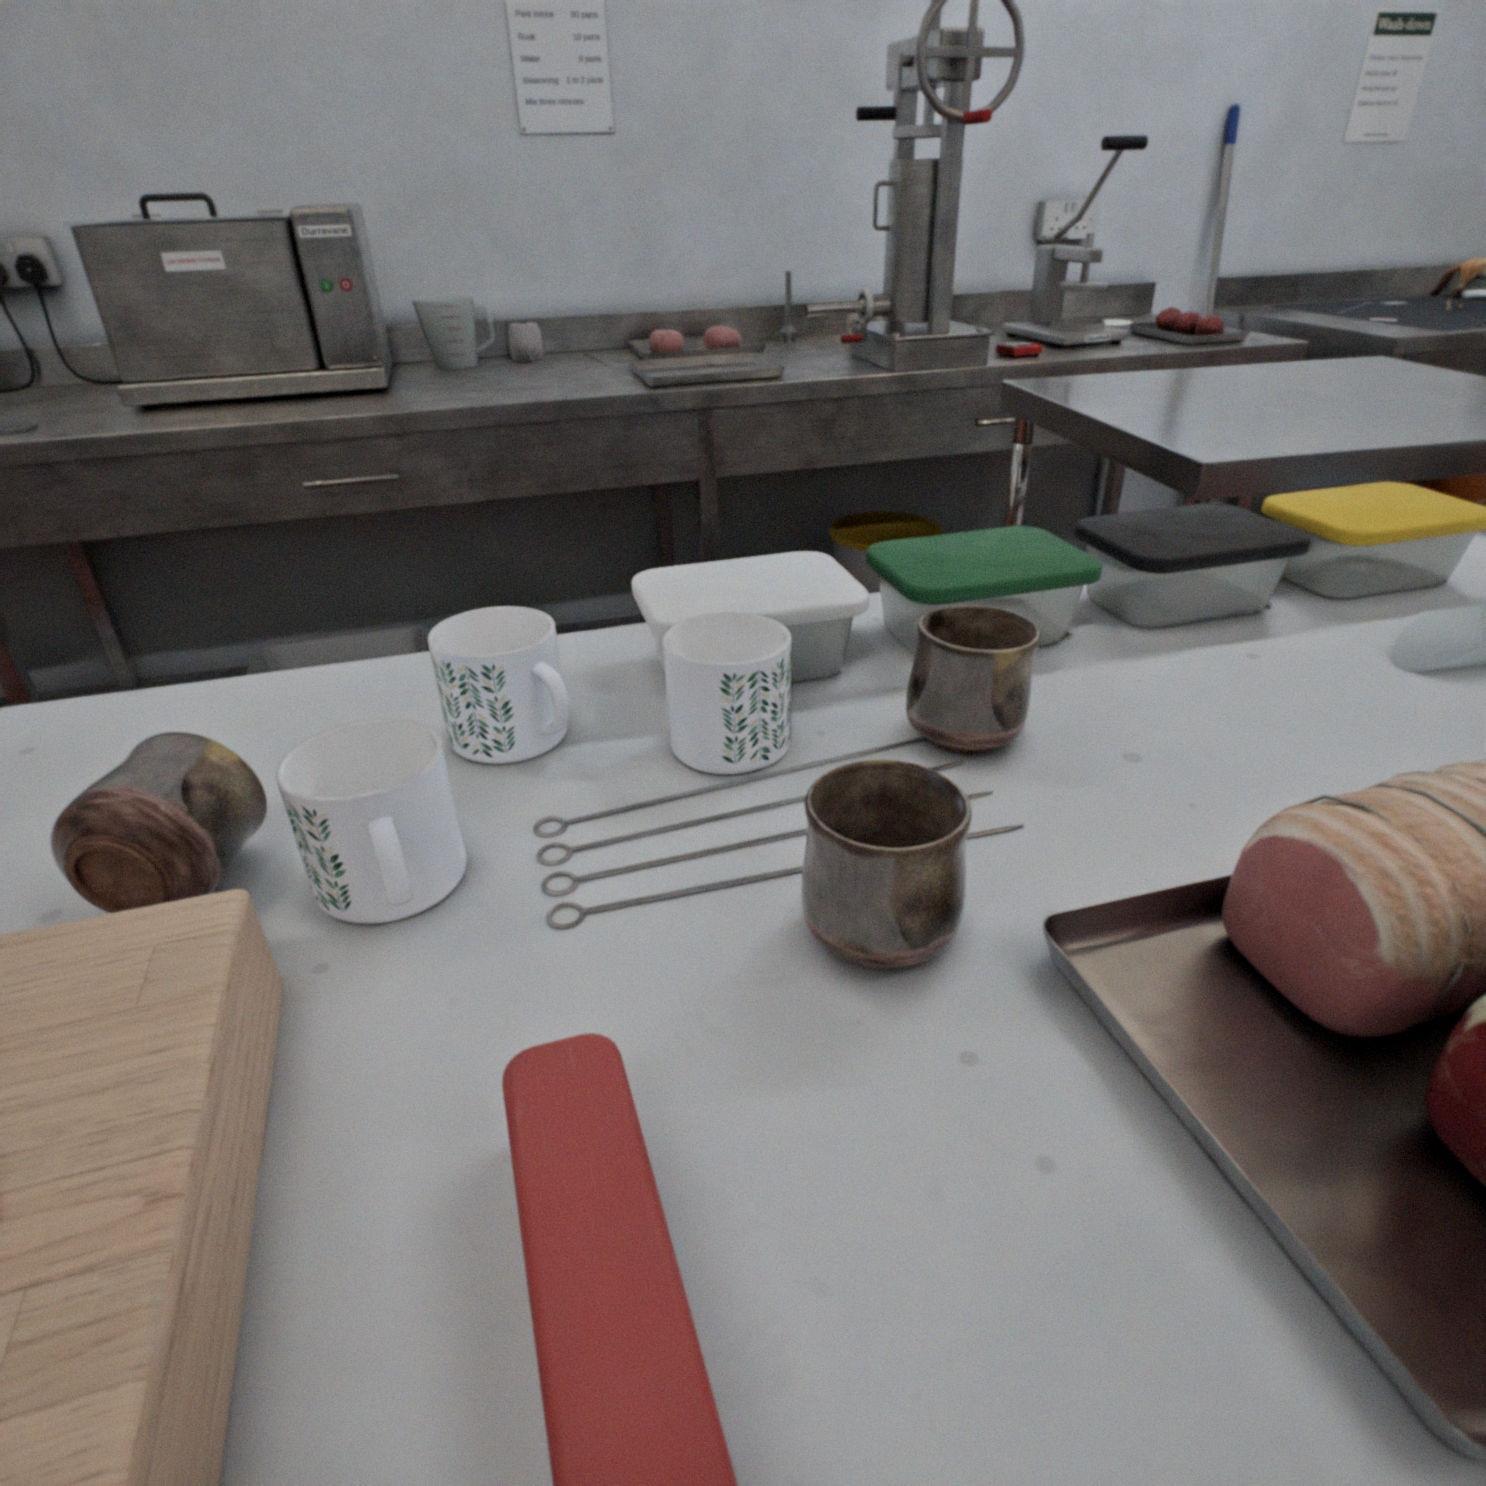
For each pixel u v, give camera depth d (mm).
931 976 499
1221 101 2510
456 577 2572
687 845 601
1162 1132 415
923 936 476
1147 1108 426
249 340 1825
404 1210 392
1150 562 813
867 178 2369
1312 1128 413
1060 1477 307
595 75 2114
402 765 585
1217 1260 366
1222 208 2598
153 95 1934
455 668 651
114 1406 266
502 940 530
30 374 2071
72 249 2017
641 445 1950
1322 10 2468
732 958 513
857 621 895
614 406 1871
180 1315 300
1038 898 550
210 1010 395
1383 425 1428
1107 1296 355
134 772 526
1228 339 2221
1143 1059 428
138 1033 384
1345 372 1790
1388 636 840
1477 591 922
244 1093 401
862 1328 348
